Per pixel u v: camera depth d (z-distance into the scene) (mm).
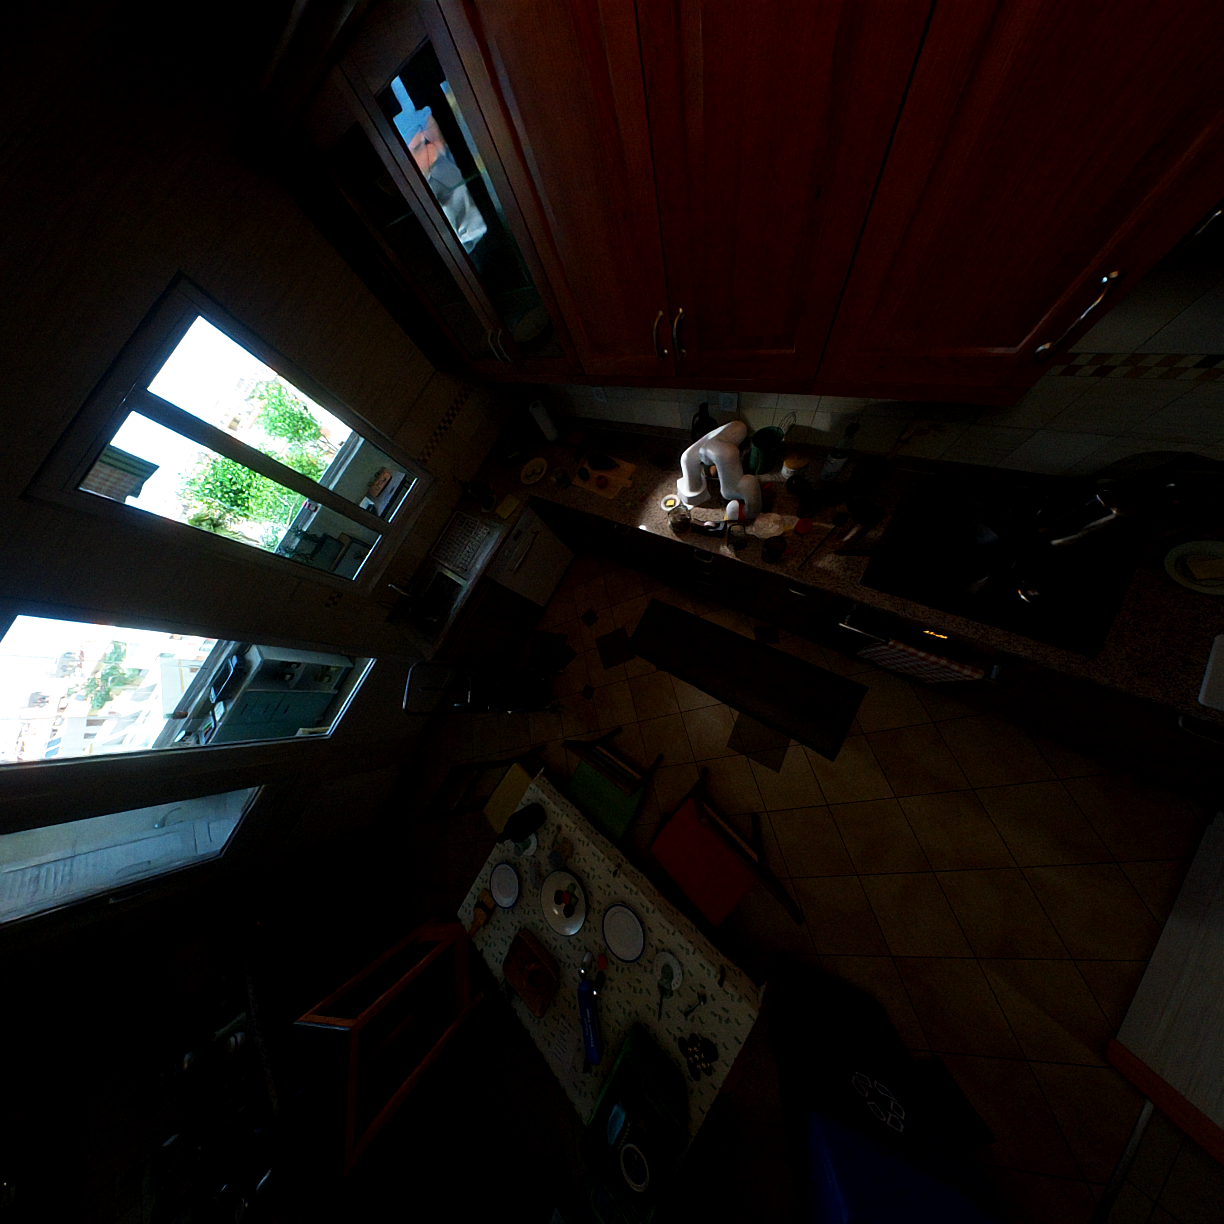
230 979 1717
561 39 459
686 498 1337
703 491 1298
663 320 772
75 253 817
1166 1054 962
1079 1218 993
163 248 912
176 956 1797
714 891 1291
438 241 891
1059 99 326
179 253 936
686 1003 1013
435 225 849
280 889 2145
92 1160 1311
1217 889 1026
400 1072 1683
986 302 483
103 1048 1549
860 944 1377
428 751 2750
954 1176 791
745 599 1653
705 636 2043
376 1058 1638
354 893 2473
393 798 2762
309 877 2371
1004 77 330
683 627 2121
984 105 350
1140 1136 990
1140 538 697
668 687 2050
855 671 1667
